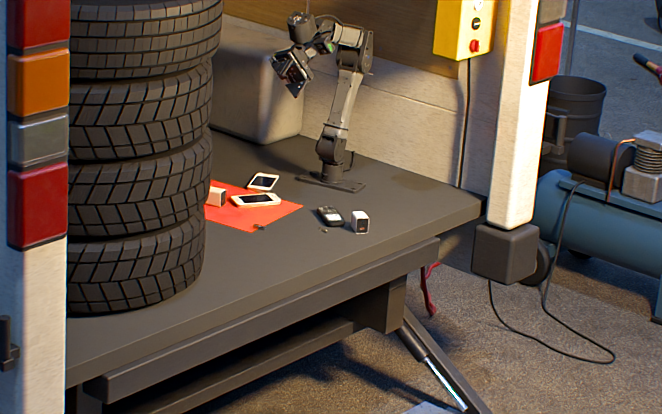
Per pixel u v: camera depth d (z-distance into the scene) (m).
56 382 3.268
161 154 3.668
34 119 3.012
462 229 4.724
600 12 9.499
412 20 4.649
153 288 3.730
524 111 4.420
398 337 4.667
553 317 5.358
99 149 3.540
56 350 3.242
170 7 3.508
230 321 3.849
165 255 3.726
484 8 4.397
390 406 4.703
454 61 4.590
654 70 8.296
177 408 4.111
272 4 4.983
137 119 3.550
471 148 4.632
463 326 5.257
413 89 4.716
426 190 4.648
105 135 3.530
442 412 4.621
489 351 5.095
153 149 3.611
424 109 4.708
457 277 5.633
